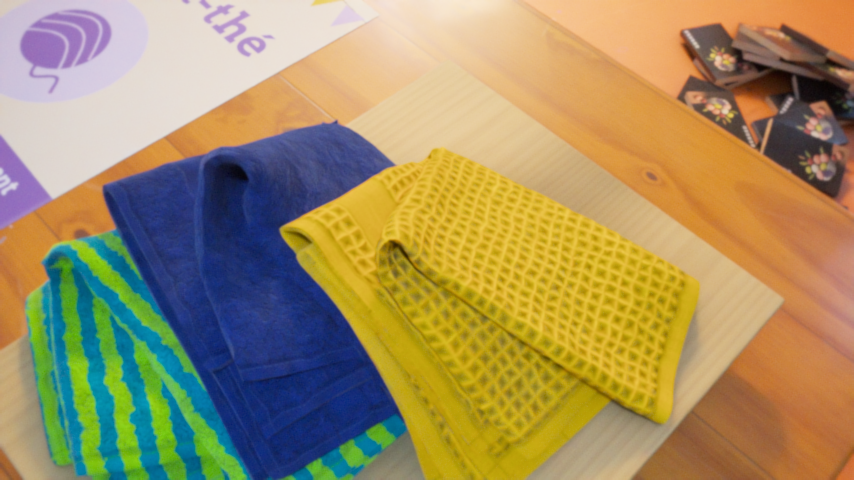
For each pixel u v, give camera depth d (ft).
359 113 2.093
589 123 2.104
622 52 5.967
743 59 5.817
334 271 1.338
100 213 1.877
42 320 1.459
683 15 6.244
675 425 1.457
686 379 1.512
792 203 1.974
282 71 2.173
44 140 1.998
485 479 1.366
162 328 1.390
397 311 1.351
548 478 1.387
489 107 1.910
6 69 2.137
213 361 1.313
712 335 1.572
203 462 1.331
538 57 2.243
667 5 6.307
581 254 1.560
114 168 1.957
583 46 2.277
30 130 2.015
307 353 1.316
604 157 2.037
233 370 1.318
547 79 2.193
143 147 1.996
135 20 2.268
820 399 1.671
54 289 1.413
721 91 5.693
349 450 1.339
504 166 1.803
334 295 1.328
